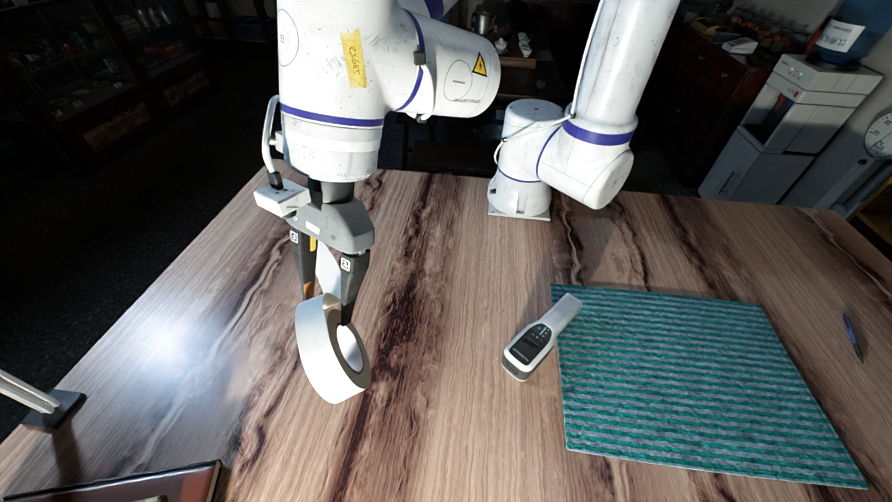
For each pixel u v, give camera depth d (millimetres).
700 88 2555
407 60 334
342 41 288
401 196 1108
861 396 692
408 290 841
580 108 756
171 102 3116
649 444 612
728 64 2271
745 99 2208
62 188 2406
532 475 576
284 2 284
